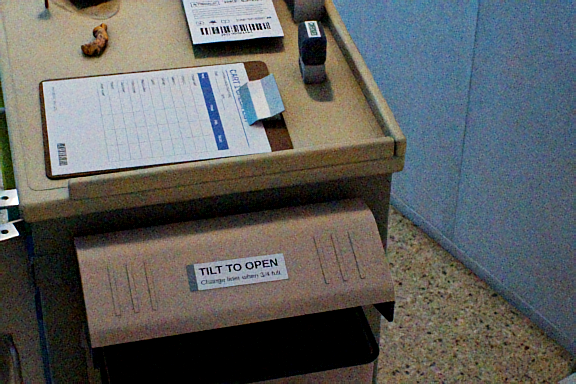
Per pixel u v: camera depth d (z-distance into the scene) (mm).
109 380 1685
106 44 1949
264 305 1626
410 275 2886
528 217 2671
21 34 1968
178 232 1685
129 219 1717
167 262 1644
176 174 1676
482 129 2696
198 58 1921
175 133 1769
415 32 2774
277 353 1874
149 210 1715
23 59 1915
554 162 2546
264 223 1697
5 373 1789
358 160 1730
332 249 1675
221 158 1728
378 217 1813
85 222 1703
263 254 1662
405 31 2803
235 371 1876
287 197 1755
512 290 2801
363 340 1754
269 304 1627
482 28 2585
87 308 1602
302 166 1715
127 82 1863
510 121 2613
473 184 2787
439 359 2687
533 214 2655
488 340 2731
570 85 2433
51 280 1743
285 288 1640
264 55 1929
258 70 1892
